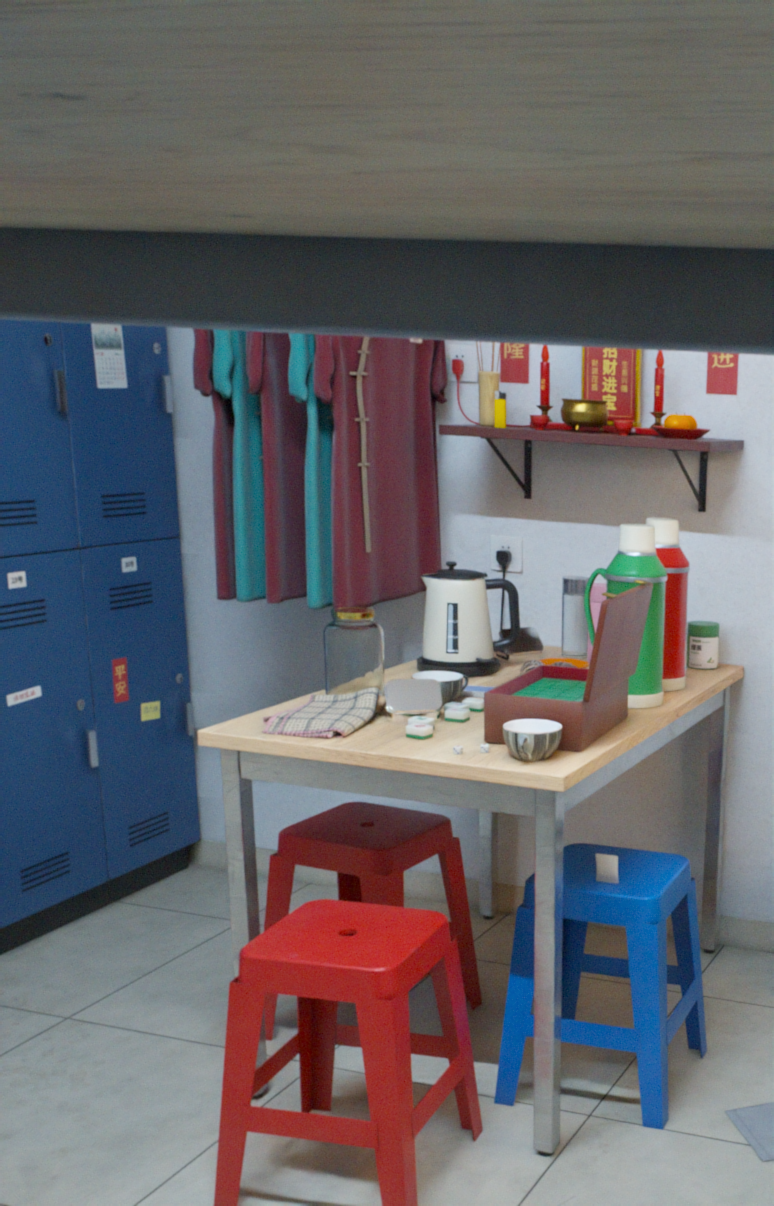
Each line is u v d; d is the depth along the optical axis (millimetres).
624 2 193
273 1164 2390
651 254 500
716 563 3220
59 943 3256
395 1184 2194
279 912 2773
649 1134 2556
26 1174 2320
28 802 3136
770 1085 2765
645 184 356
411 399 3102
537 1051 2402
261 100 275
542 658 3201
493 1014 3011
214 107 285
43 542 3086
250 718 2488
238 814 2436
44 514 3079
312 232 516
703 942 3398
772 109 257
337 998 2148
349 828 2799
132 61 247
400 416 3060
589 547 3291
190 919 3442
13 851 3109
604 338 512
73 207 478
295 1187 2326
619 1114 2621
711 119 269
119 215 495
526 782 2243
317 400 2876
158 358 3376
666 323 505
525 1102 2646
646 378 3150
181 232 545
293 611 3544
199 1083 2649
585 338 514
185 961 3195
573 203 399
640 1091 2569
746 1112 2647
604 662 2379
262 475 3013
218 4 206
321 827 2794
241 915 2491
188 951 3251
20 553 3025
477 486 3325
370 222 474
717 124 274
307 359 2814
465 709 2559
